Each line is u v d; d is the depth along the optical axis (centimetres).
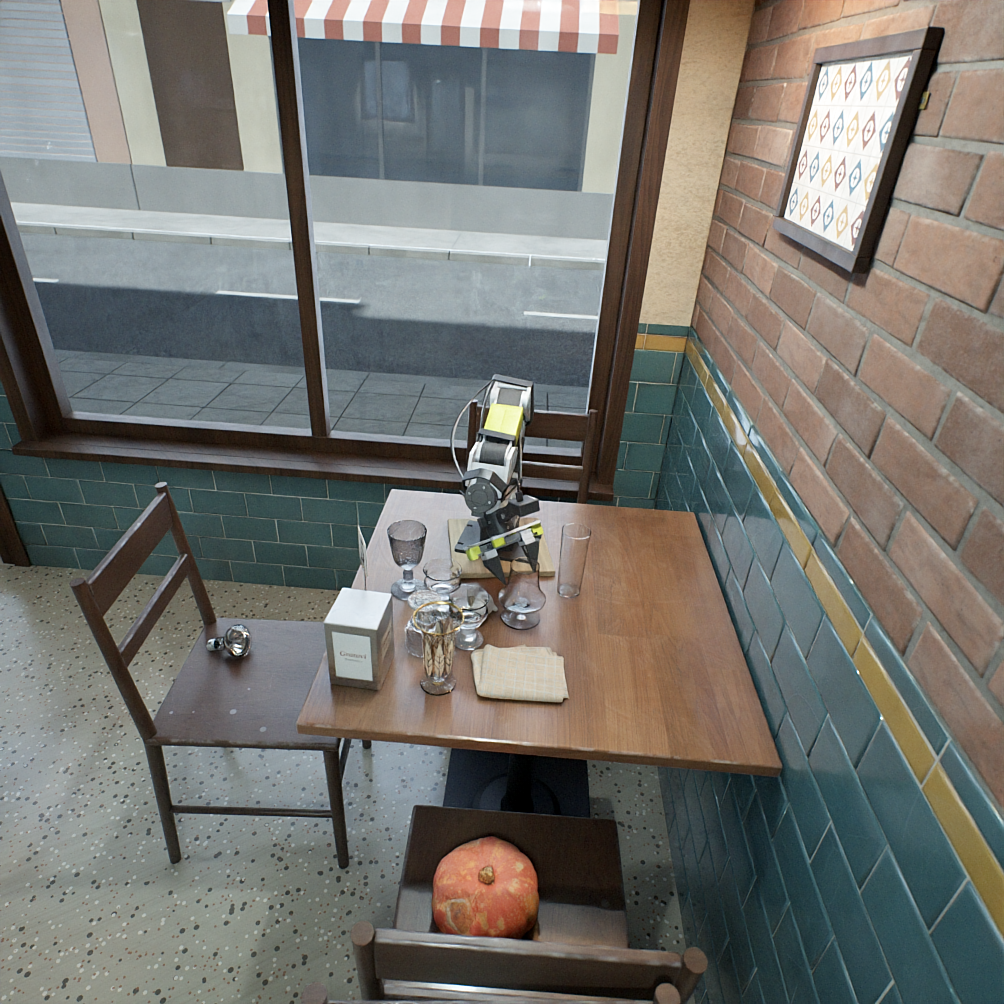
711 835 144.0
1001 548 65.1
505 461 132.0
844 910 88.2
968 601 69.1
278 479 237.5
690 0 160.6
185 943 152.2
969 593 69.1
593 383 219.9
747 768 110.0
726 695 122.1
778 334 128.4
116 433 242.4
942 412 76.4
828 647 98.2
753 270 146.2
